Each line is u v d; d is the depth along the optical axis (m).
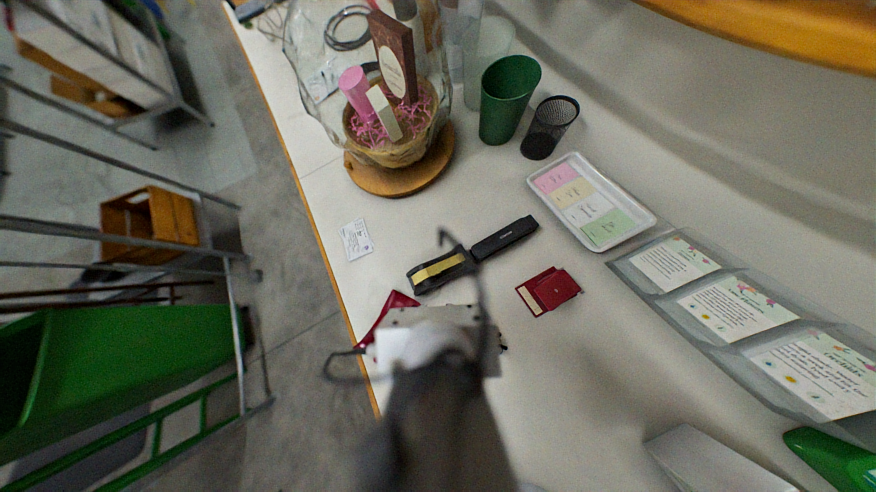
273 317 1.407
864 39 0.149
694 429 0.305
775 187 0.292
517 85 0.447
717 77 0.282
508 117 0.420
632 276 0.362
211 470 1.199
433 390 0.081
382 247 0.473
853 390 0.291
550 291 0.341
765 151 0.283
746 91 0.273
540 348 0.362
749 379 0.313
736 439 0.307
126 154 2.147
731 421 0.312
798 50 0.161
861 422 0.296
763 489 0.248
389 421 0.060
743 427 0.310
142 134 2.212
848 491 0.281
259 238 1.633
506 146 0.501
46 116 2.423
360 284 0.454
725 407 0.316
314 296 1.404
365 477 0.053
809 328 0.308
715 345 0.314
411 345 0.126
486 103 0.412
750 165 0.295
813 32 0.156
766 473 0.256
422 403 0.075
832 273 0.302
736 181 0.310
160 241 1.223
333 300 1.372
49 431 0.864
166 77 1.987
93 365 0.864
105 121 1.918
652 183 0.383
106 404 0.908
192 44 2.572
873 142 0.245
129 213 1.401
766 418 0.310
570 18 0.376
